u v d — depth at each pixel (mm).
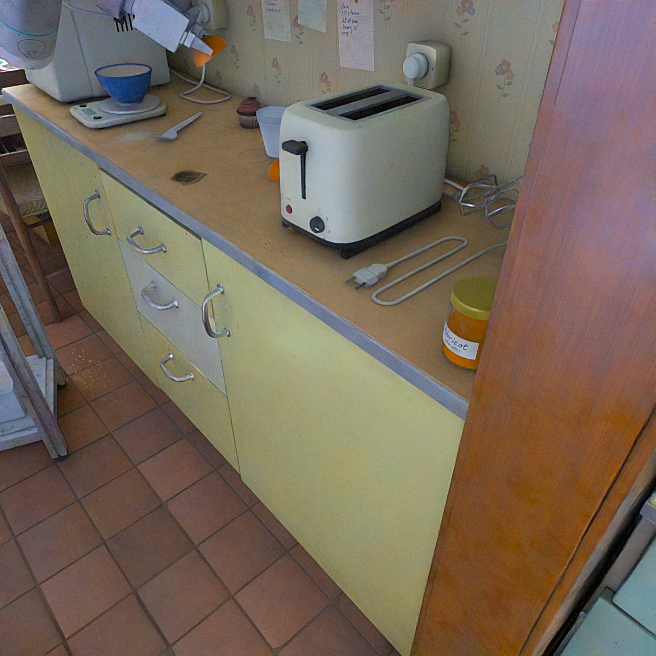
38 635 1198
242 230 874
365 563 1006
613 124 298
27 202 1843
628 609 573
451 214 920
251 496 1476
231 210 928
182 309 1174
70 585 1285
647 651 578
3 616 1229
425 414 667
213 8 1326
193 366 1285
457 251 825
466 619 657
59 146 1348
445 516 604
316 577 1302
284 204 830
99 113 1268
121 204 1183
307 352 829
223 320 1026
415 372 627
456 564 620
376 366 704
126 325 1603
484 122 945
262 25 1274
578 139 315
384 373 697
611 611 593
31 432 1468
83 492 1484
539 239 362
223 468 1547
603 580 610
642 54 274
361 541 977
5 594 1268
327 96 809
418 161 802
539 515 478
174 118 1304
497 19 852
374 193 763
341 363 767
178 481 1513
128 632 1204
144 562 1330
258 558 1339
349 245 791
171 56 1644
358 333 681
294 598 1263
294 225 832
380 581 989
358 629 1211
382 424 753
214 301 1020
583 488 426
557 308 374
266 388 1009
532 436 444
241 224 889
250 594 1270
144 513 1434
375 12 1019
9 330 1281
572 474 429
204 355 1192
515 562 534
